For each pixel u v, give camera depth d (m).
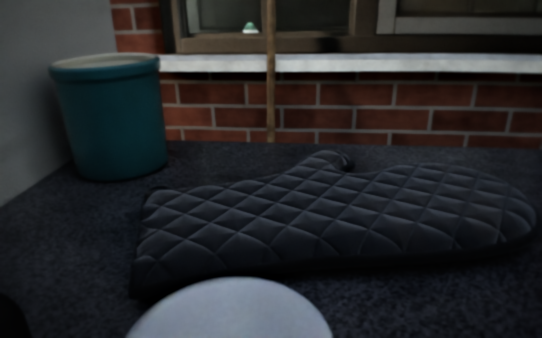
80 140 0.379
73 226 0.322
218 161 0.442
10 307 0.161
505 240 0.258
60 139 0.444
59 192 0.380
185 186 0.385
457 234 0.255
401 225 0.260
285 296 0.169
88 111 0.363
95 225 0.323
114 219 0.331
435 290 0.243
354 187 0.312
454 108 1.186
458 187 0.308
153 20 1.200
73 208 0.350
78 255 0.285
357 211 0.277
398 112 1.213
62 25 0.437
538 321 0.217
